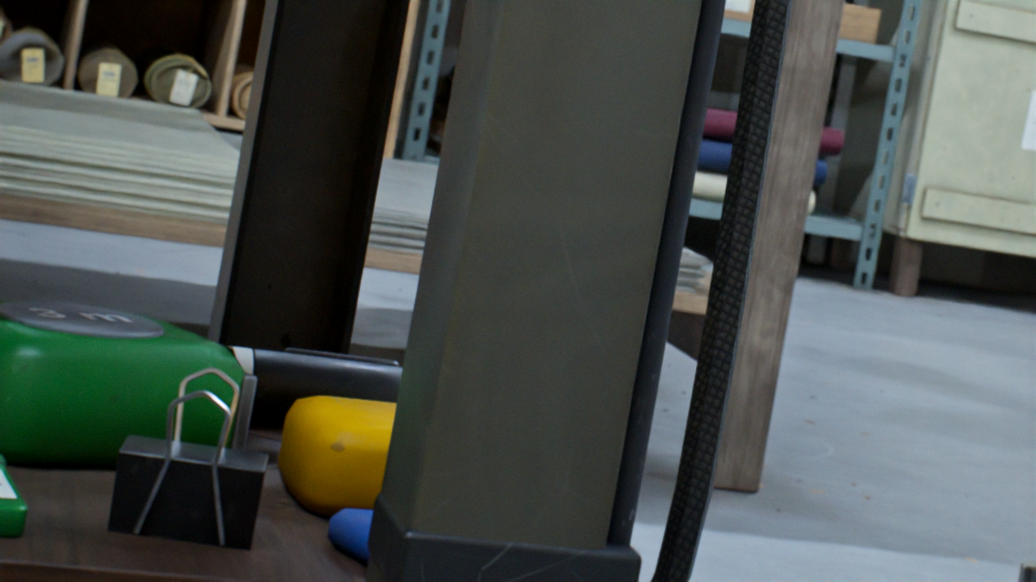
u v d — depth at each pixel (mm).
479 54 525
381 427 613
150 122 2804
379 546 535
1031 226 5140
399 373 725
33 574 527
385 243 2551
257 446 684
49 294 3176
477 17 532
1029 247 5151
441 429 517
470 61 532
